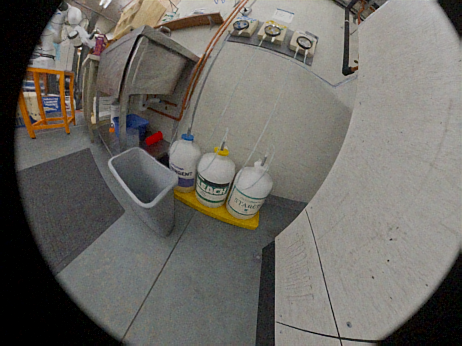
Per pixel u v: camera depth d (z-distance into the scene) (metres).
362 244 0.072
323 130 0.733
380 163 0.122
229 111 0.762
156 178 0.378
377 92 0.137
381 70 0.101
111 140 0.383
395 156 0.081
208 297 0.114
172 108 0.786
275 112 0.738
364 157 0.184
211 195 0.605
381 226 0.058
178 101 0.706
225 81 0.708
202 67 0.651
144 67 0.260
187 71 0.694
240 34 0.541
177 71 0.520
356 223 0.122
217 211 0.644
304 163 0.811
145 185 0.403
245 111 0.754
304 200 0.904
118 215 0.203
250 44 0.603
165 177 0.369
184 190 0.646
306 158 0.800
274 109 0.734
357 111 0.238
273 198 0.911
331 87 0.634
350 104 0.640
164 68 0.397
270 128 0.769
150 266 0.124
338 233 0.155
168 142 0.831
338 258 0.098
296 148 0.788
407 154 0.052
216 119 0.784
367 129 0.187
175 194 0.600
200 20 0.455
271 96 0.712
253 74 0.681
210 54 0.648
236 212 0.626
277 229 0.665
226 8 0.460
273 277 0.216
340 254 0.102
